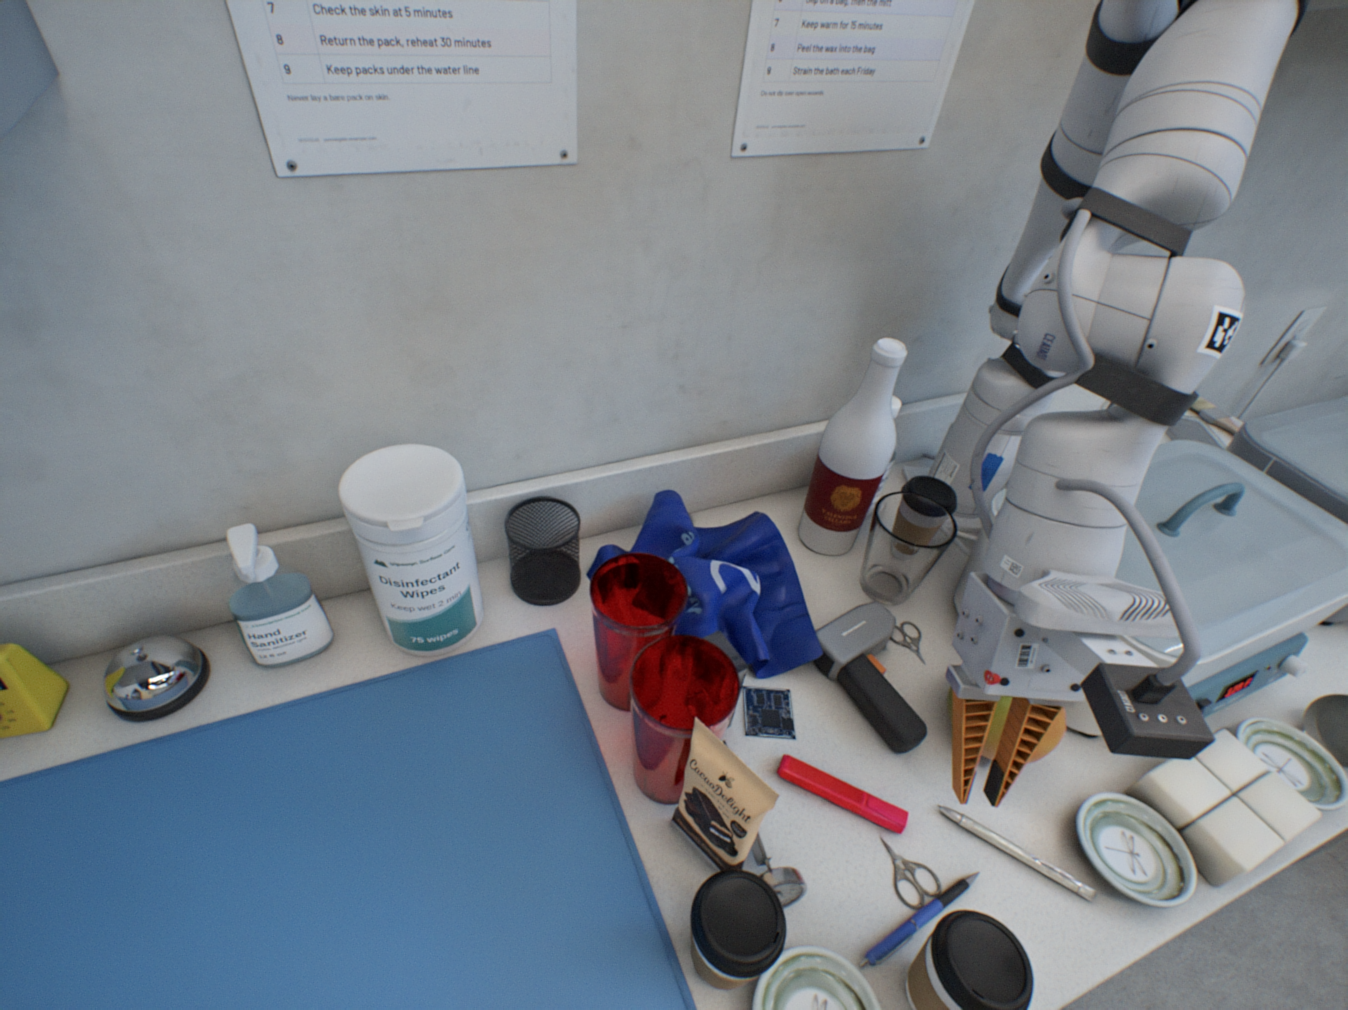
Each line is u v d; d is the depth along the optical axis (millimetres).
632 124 575
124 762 604
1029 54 678
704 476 864
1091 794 653
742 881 475
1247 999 1328
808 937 545
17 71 362
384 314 599
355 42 466
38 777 589
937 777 654
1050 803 643
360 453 682
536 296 644
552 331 675
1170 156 365
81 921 514
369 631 728
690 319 730
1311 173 986
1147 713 338
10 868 536
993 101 698
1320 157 969
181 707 644
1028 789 652
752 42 567
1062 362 397
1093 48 513
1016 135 737
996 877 590
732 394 827
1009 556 434
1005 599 447
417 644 693
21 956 495
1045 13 656
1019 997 433
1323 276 1195
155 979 491
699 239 671
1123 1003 1308
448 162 538
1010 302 734
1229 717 730
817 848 597
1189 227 390
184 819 572
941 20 617
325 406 635
